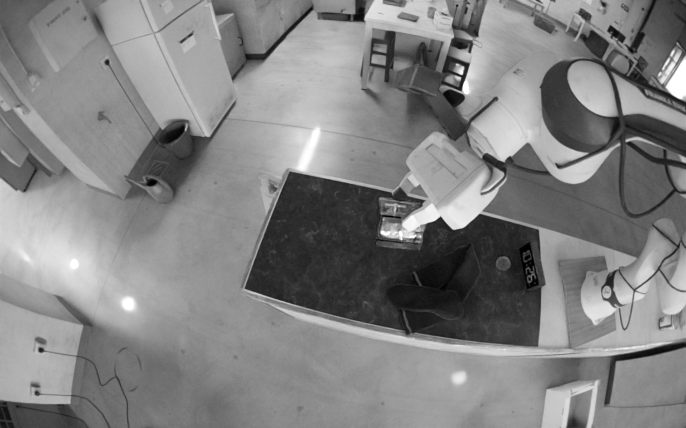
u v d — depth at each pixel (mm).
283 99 2274
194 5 1285
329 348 1373
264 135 2069
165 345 1334
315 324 1409
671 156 132
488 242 692
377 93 2304
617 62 3539
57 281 1451
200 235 1678
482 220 724
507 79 262
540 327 572
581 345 527
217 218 1735
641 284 350
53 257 1551
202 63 1621
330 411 1207
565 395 953
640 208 1766
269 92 2332
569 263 638
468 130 293
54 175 2023
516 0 4728
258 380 1279
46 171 1935
